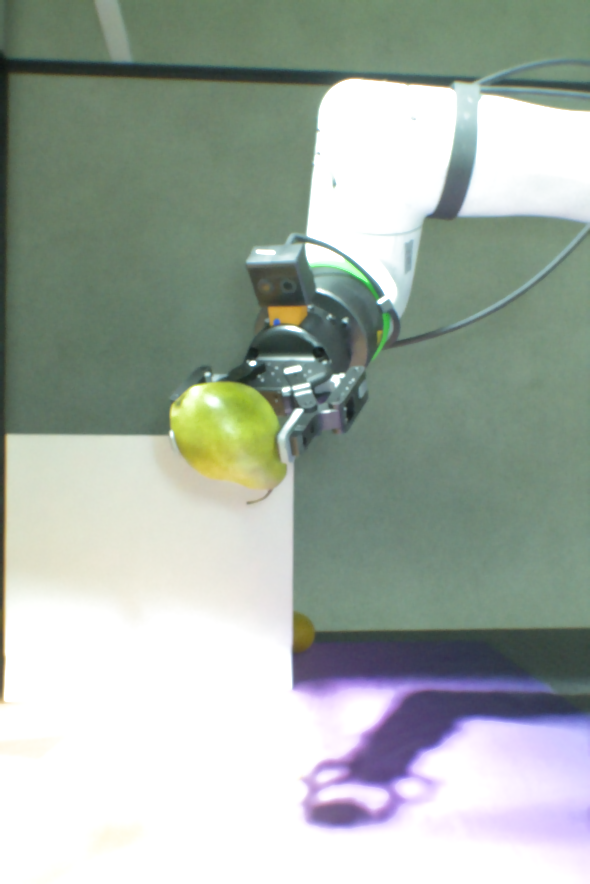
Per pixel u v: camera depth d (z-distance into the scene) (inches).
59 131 75.46
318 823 29.39
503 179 27.88
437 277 76.89
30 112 75.37
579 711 42.49
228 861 26.60
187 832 28.64
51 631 44.38
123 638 45.05
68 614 44.55
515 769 34.55
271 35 76.58
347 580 75.93
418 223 29.57
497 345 77.04
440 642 58.26
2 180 60.11
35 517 44.27
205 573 45.86
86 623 44.71
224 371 75.76
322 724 40.30
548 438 77.10
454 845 27.75
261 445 21.28
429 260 76.89
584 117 28.35
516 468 76.90
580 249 77.61
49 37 75.58
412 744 37.54
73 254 75.30
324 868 26.17
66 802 31.07
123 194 75.63
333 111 27.63
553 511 76.99
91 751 36.46
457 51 77.41
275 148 76.39
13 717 41.13
